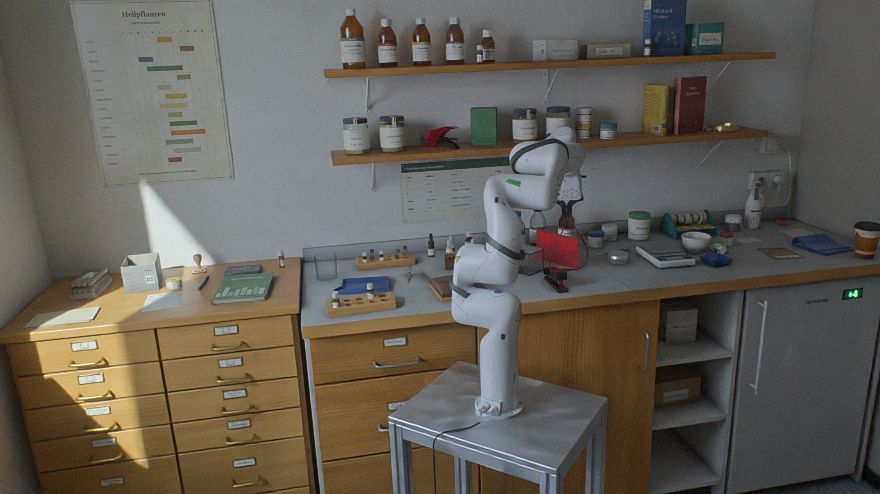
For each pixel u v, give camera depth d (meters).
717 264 2.195
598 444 1.719
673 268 2.210
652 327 2.105
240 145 2.273
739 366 2.246
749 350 2.230
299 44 2.223
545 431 1.573
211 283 2.164
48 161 2.167
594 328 2.064
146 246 2.302
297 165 2.330
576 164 1.839
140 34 2.116
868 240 2.207
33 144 2.144
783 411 2.332
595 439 1.728
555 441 1.532
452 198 2.472
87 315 1.916
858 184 2.427
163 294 2.077
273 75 2.233
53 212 2.212
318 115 2.298
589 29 2.406
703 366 2.406
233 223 2.340
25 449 1.970
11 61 2.068
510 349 1.598
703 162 2.640
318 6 2.203
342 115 2.314
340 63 2.266
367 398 1.974
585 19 2.393
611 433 2.186
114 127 2.175
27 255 2.099
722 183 2.687
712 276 2.123
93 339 1.874
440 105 2.373
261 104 2.251
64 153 2.170
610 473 2.230
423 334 1.954
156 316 1.906
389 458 2.045
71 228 2.237
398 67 2.169
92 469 1.978
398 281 2.179
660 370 2.409
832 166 2.541
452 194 2.468
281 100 2.260
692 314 2.285
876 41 2.296
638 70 2.486
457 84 2.365
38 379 1.874
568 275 2.179
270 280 2.124
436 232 2.500
